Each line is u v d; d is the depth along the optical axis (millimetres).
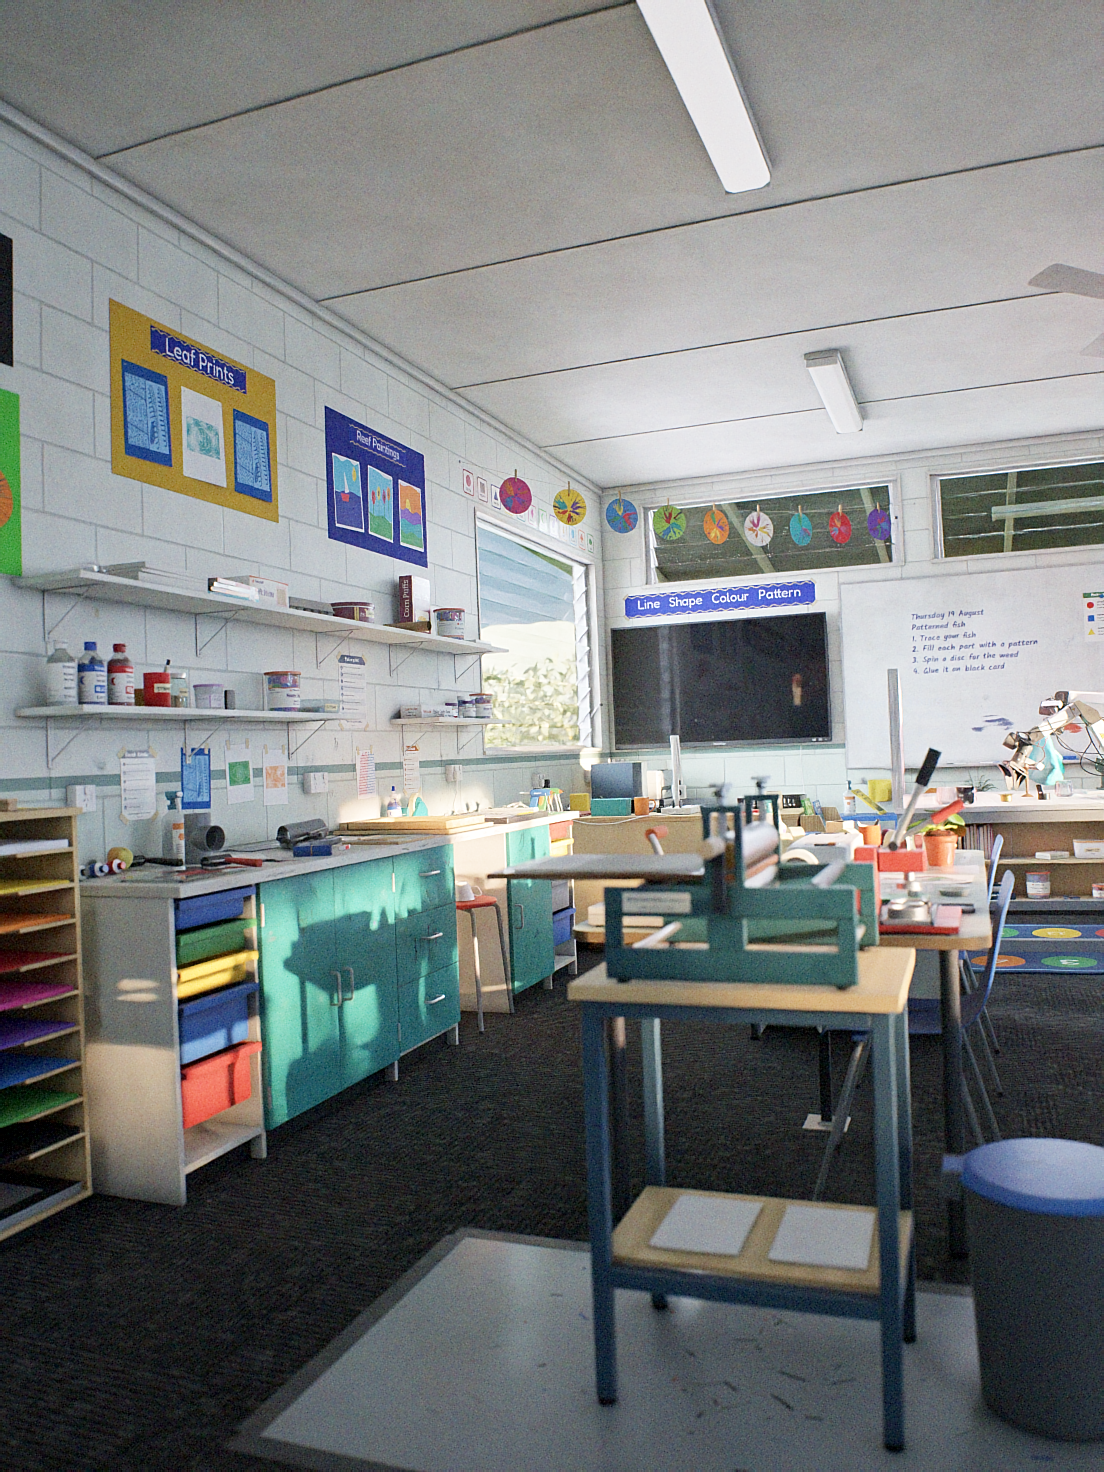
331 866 3317
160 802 3438
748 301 4517
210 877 2862
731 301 4511
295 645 4172
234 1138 2904
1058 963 5091
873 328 4857
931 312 4669
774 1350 1931
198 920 2812
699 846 1621
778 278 4298
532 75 2925
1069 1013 4193
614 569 7701
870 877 1979
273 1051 3035
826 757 7183
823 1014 1669
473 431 5783
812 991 1673
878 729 7057
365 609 4263
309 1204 2672
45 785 3007
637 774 6757
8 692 2902
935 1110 3171
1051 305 4639
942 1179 1764
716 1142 2997
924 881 3071
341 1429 1742
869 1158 2828
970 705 6861
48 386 3071
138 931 2730
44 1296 2220
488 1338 2013
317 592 4329
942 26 2760
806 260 4142
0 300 2916
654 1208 1995
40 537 3026
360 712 4592
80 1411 1807
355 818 4521
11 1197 2558
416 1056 3919
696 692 7413
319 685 4315
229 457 3835
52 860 2697
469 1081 3658
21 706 2941
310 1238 2477
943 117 3184
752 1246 1822
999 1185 1682
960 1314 2020
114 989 2756
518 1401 1807
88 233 3232
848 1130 3042
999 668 6803
